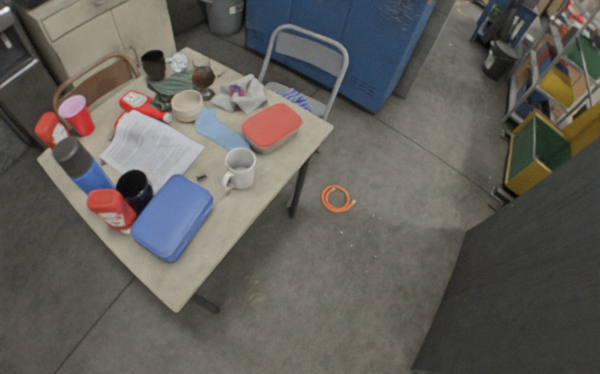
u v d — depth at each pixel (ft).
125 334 3.779
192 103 2.982
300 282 4.623
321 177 5.672
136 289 4.154
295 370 3.926
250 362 3.902
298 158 2.834
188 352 3.832
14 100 3.632
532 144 5.534
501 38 8.795
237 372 3.800
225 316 4.192
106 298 3.985
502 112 7.941
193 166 2.635
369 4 4.532
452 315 4.036
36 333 3.436
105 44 4.200
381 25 4.727
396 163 6.121
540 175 5.111
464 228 5.550
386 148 6.292
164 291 2.056
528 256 3.047
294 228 5.076
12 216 4.279
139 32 4.685
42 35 3.287
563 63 6.604
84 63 4.050
